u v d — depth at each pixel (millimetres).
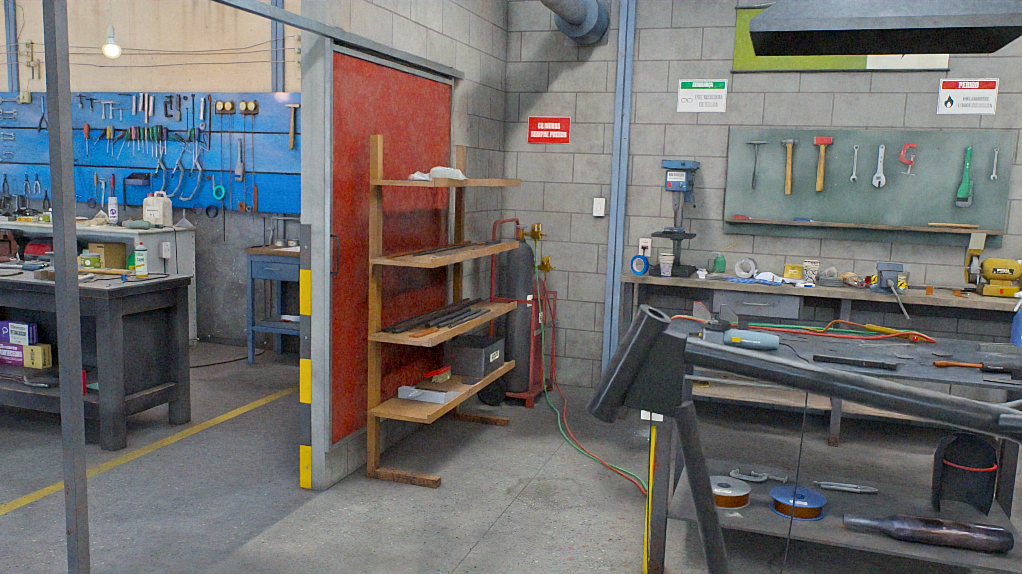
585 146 5378
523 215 5574
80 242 6419
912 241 4801
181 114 6305
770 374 1102
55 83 2091
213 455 4029
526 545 3169
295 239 6126
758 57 4962
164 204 6181
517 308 5018
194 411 4732
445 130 4506
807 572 3029
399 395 3911
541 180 5503
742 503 3029
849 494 3198
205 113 6233
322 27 3231
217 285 6461
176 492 3561
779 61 4926
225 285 6436
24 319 4830
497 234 5573
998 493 3173
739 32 4979
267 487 3652
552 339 5428
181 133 6327
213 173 6277
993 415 1023
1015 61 4541
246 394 5120
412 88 4075
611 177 5347
